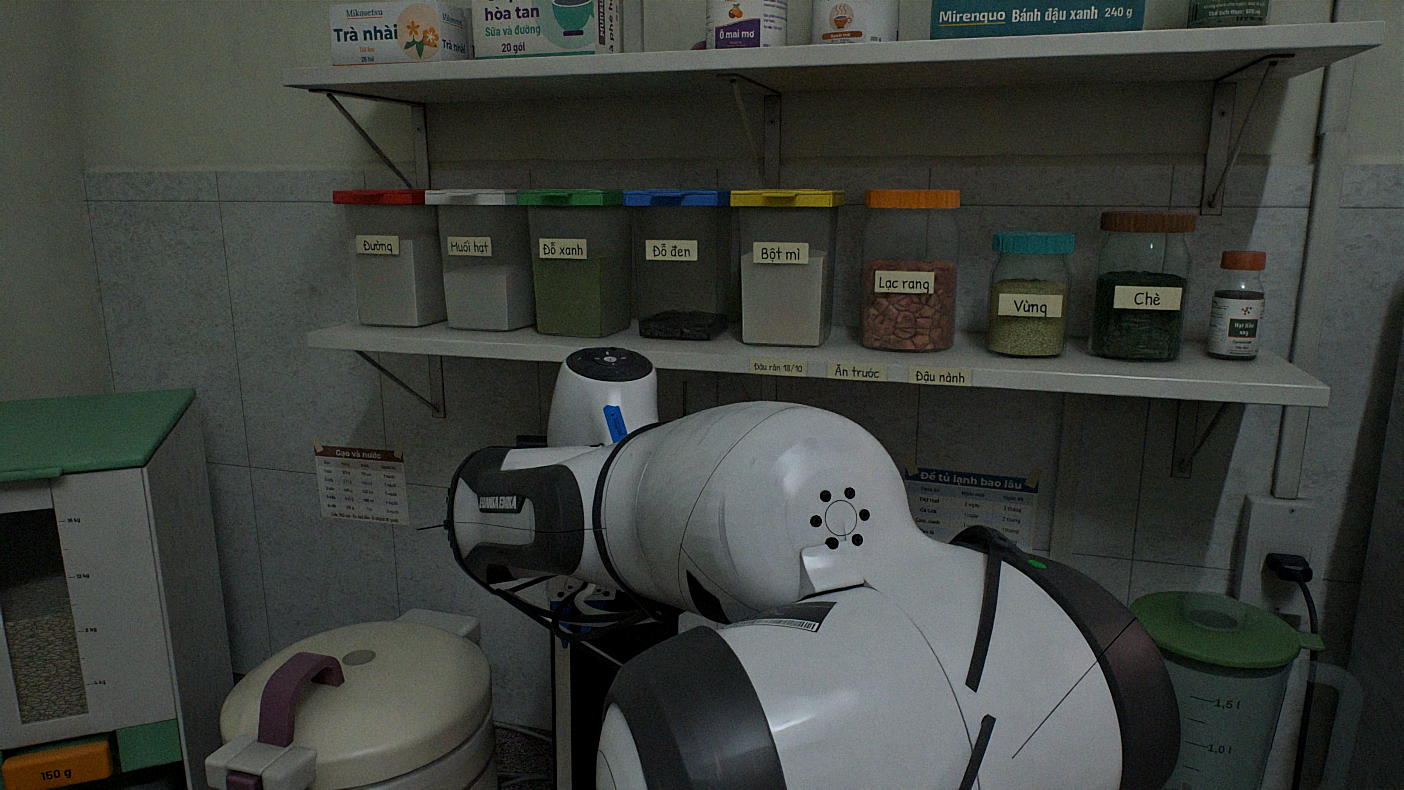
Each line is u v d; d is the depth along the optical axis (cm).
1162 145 97.1
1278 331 96.5
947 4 83.7
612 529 47.3
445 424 128.8
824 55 82.3
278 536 142.0
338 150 126.0
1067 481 104.6
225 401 139.4
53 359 136.4
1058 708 30.9
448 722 93.6
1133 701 31.9
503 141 118.7
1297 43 71.8
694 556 38.6
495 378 125.0
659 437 46.6
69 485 96.8
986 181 101.7
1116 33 75.3
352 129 124.7
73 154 137.4
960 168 102.2
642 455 46.7
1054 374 82.3
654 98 111.8
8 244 129.1
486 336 101.9
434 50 100.1
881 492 37.3
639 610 50.8
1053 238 85.5
